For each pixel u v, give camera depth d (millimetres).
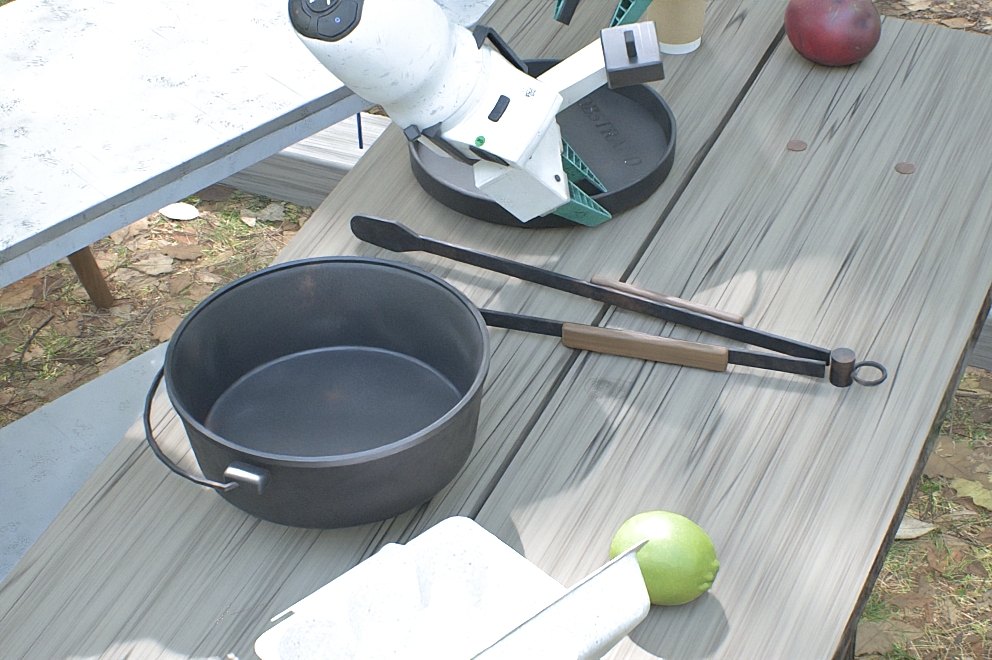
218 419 1556
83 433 2410
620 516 1522
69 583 1486
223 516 1534
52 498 2328
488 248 1771
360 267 1580
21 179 1985
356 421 1550
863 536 1499
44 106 2081
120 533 1523
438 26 1564
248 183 3192
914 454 1562
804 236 1771
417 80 1563
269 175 3165
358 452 1414
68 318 2982
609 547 1499
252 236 3117
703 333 1677
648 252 1760
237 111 2061
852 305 1699
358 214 1767
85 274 2948
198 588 1479
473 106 1602
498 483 1553
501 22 2049
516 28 2039
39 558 1505
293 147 3135
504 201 1677
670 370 1644
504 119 1594
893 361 1644
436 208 1817
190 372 1529
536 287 1729
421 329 1583
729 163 1855
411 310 1581
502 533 1513
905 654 2452
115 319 2976
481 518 1525
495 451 1579
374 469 1428
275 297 1581
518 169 1645
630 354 1649
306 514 1454
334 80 2098
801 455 1566
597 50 1624
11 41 2179
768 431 1587
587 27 2037
